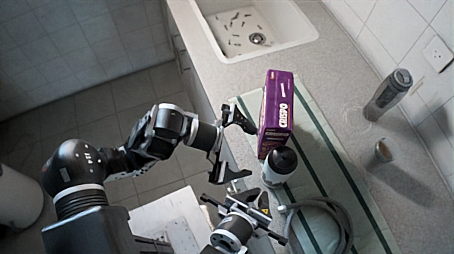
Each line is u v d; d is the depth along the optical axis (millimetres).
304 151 804
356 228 701
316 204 711
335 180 764
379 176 772
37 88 1730
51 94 1843
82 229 375
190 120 576
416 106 816
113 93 1940
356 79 931
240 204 486
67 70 1726
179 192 1165
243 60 955
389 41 841
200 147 553
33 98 1789
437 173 773
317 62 960
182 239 1067
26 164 1675
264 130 611
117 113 1866
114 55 1803
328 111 870
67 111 1868
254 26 1346
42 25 1354
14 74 1533
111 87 1963
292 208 710
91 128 1811
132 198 1608
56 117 1844
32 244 1438
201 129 544
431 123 771
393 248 667
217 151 557
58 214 415
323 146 811
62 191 422
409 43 761
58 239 365
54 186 445
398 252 660
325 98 892
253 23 1355
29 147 1732
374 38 905
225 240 427
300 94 889
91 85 1954
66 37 1503
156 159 640
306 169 779
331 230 700
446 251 658
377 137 830
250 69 938
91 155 487
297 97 885
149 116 524
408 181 763
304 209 727
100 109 1879
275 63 952
